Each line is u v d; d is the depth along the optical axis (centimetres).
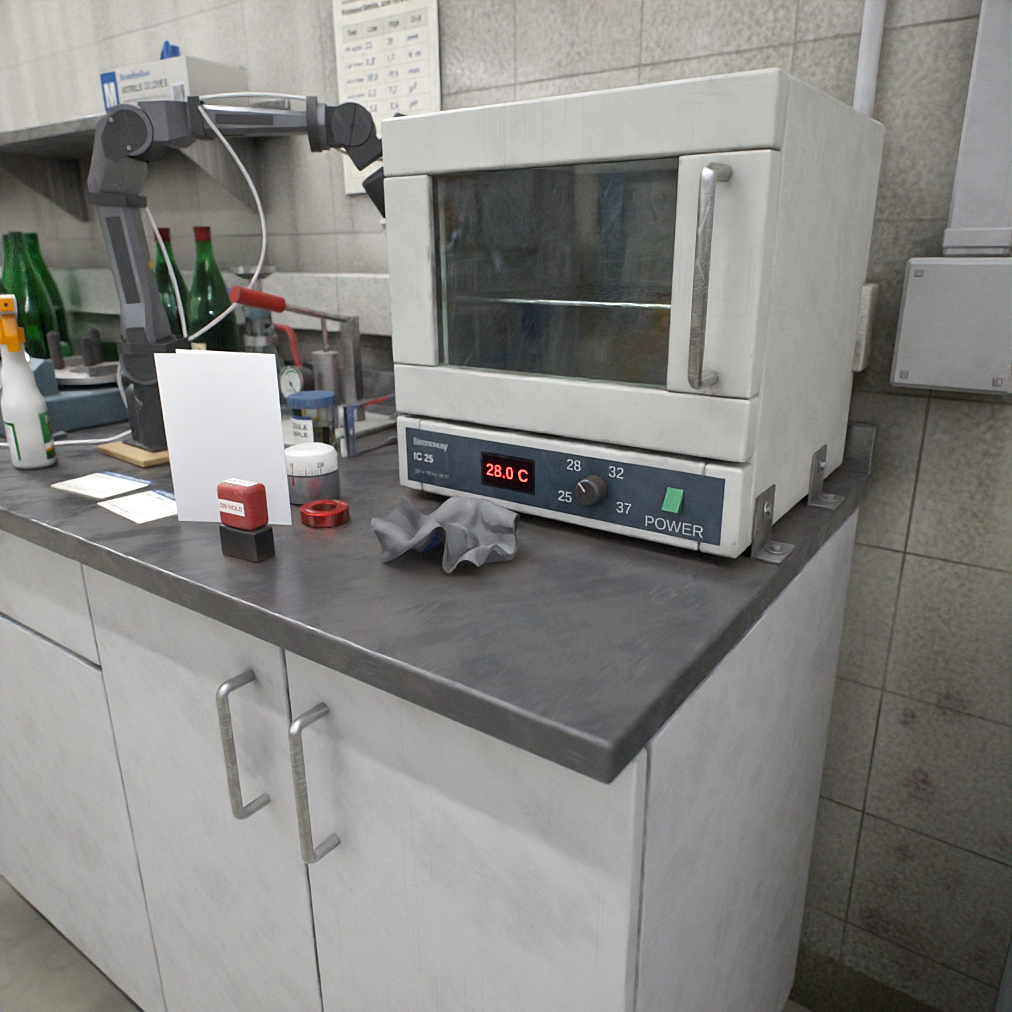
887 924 115.0
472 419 82.3
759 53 95.0
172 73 130.3
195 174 161.6
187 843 92.4
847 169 76.7
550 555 74.0
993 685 98.2
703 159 61.9
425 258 80.4
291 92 140.5
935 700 102.8
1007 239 82.2
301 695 70.4
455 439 84.3
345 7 128.1
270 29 139.5
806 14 91.1
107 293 182.9
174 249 172.3
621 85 105.8
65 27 174.4
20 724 115.2
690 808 60.8
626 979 56.0
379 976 75.1
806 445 82.2
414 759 63.3
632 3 102.2
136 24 160.2
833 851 117.0
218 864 89.1
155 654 84.7
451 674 53.7
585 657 55.7
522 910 60.4
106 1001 129.4
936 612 99.9
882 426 97.9
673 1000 66.4
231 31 145.2
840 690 109.9
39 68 184.4
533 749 49.6
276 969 87.4
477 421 82.0
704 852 66.2
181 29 152.9
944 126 86.3
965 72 84.0
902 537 99.9
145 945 109.0
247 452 80.8
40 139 151.0
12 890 152.0
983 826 103.4
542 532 79.9
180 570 71.4
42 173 178.0
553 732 48.2
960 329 84.0
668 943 62.2
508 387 78.5
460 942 66.1
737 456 66.5
